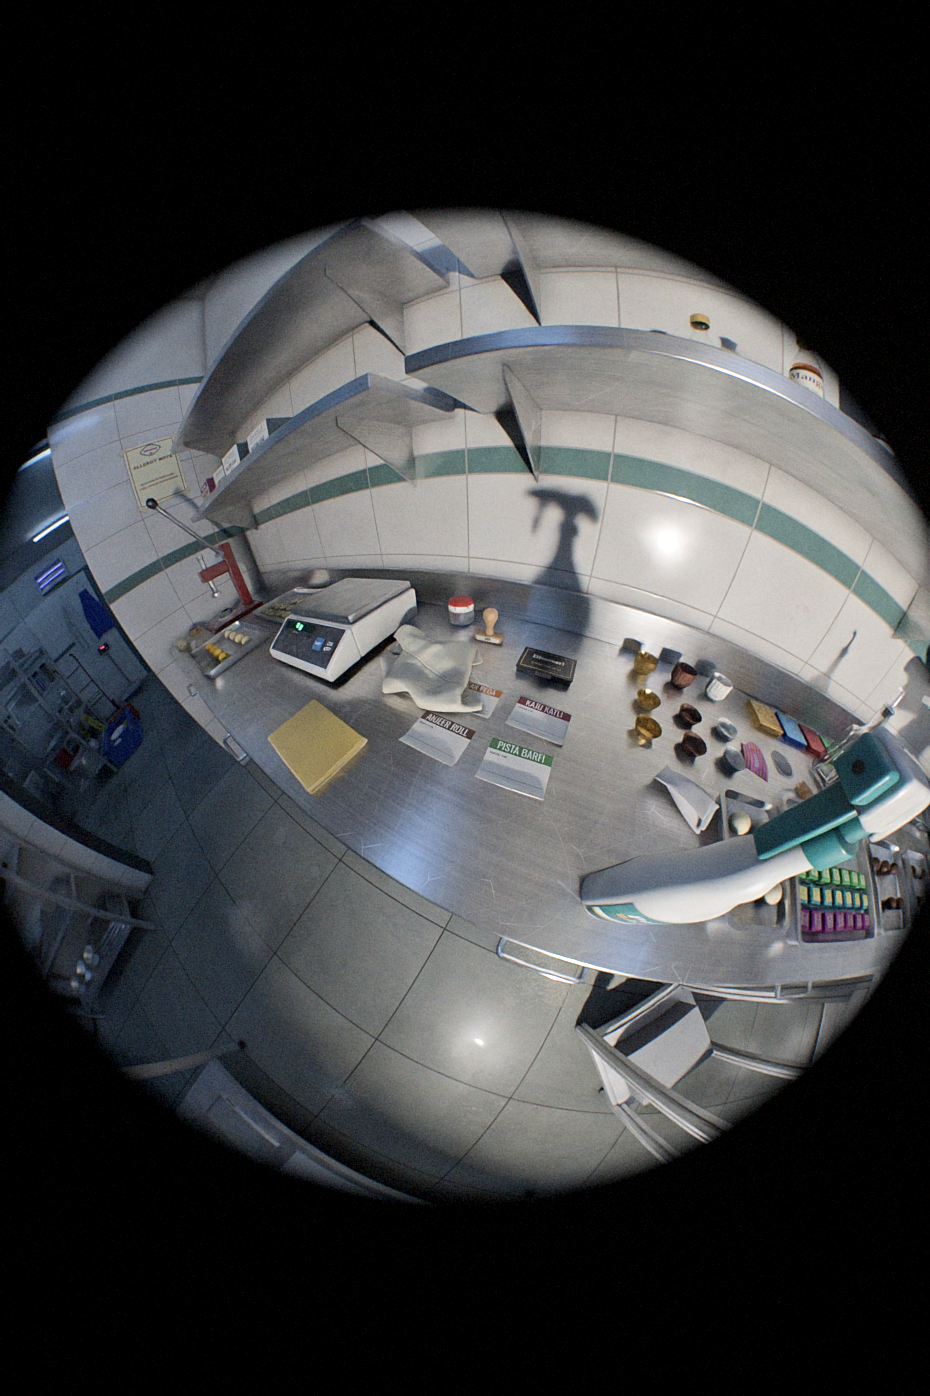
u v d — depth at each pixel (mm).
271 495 635
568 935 174
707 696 387
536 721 366
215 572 668
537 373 148
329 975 585
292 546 789
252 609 836
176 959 413
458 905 204
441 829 262
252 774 1230
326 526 661
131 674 2061
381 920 768
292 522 699
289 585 940
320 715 370
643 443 235
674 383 85
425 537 570
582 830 250
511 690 417
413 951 688
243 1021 336
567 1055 348
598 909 162
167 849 805
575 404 218
